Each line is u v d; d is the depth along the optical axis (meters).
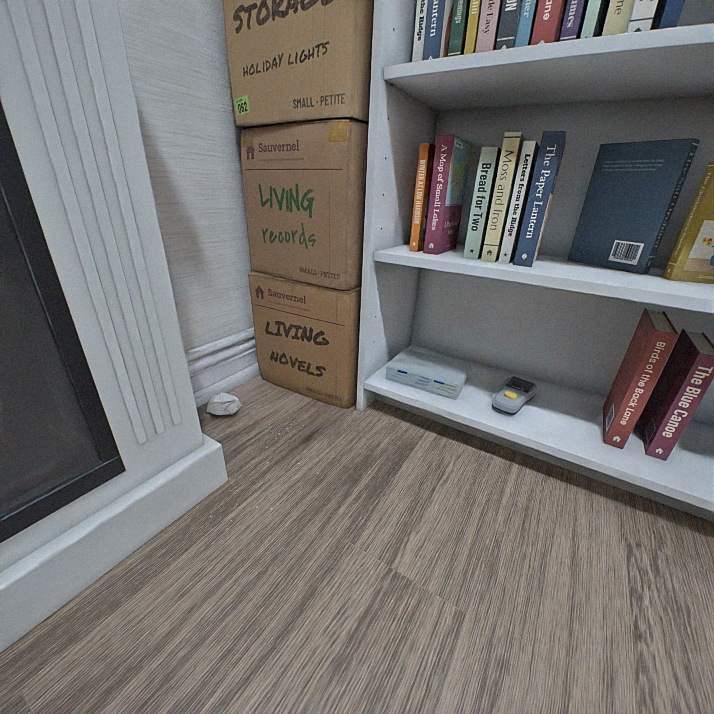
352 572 0.498
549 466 0.712
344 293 0.735
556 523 0.585
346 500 0.615
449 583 0.488
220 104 0.725
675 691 0.380
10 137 0.302
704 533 0.573
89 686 0.367
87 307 0.394
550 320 0.813
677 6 0.414
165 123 0.645
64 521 0.434
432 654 0.409
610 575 0.504
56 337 0.374
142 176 0.406
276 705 0.362
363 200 0.679
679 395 0.562
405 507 0.606
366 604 0.459
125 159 0.386
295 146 0.665
